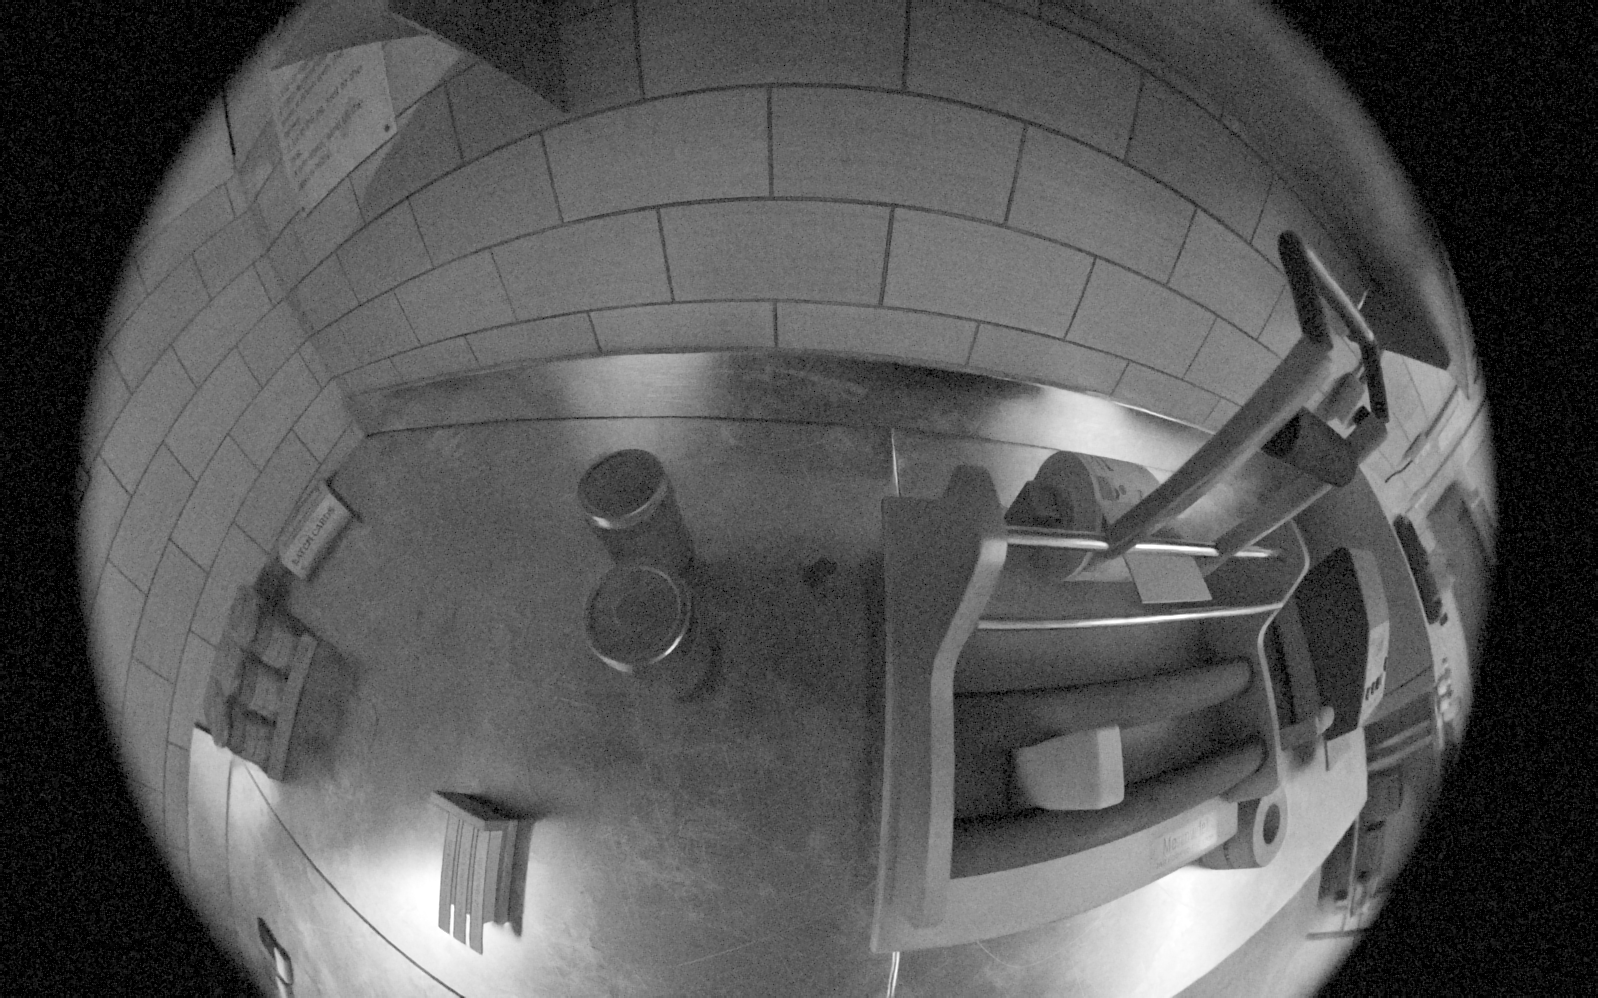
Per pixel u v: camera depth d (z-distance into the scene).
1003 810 0.180
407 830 0.178
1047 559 0.249
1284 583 0.141
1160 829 0.145
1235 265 0.180
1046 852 0.129
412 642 0.287
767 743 0.260
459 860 0.161
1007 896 0.146
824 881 0.200
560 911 0.171
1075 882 0.141
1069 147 0.176
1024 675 0.230
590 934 0.163
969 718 0.175
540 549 0.354
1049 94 0.144
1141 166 0.160
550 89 0.151
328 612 0.291
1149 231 0.205
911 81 0.167
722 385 0.415
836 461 0.414
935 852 0.131
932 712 0.171
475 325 0.361
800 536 0.361
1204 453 0.095
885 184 0.244
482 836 0.178
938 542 0.192
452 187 0.217
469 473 0.419
